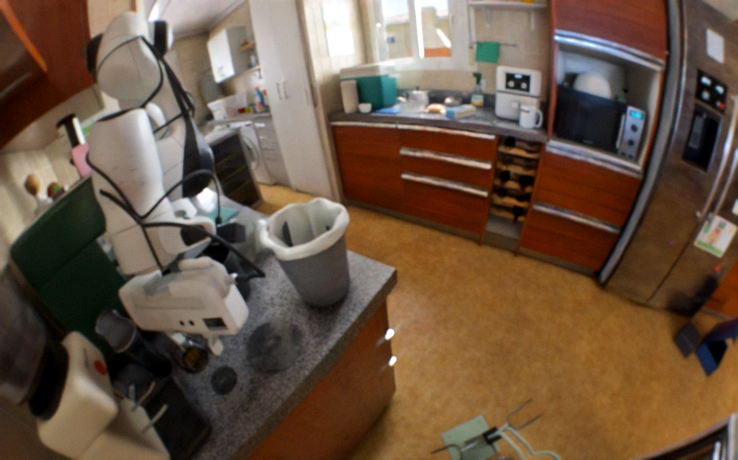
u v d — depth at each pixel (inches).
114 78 7.97
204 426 8.38
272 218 14.45
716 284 17.24
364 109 63.14
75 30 6.41
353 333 15.02
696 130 15.56
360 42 70.77
